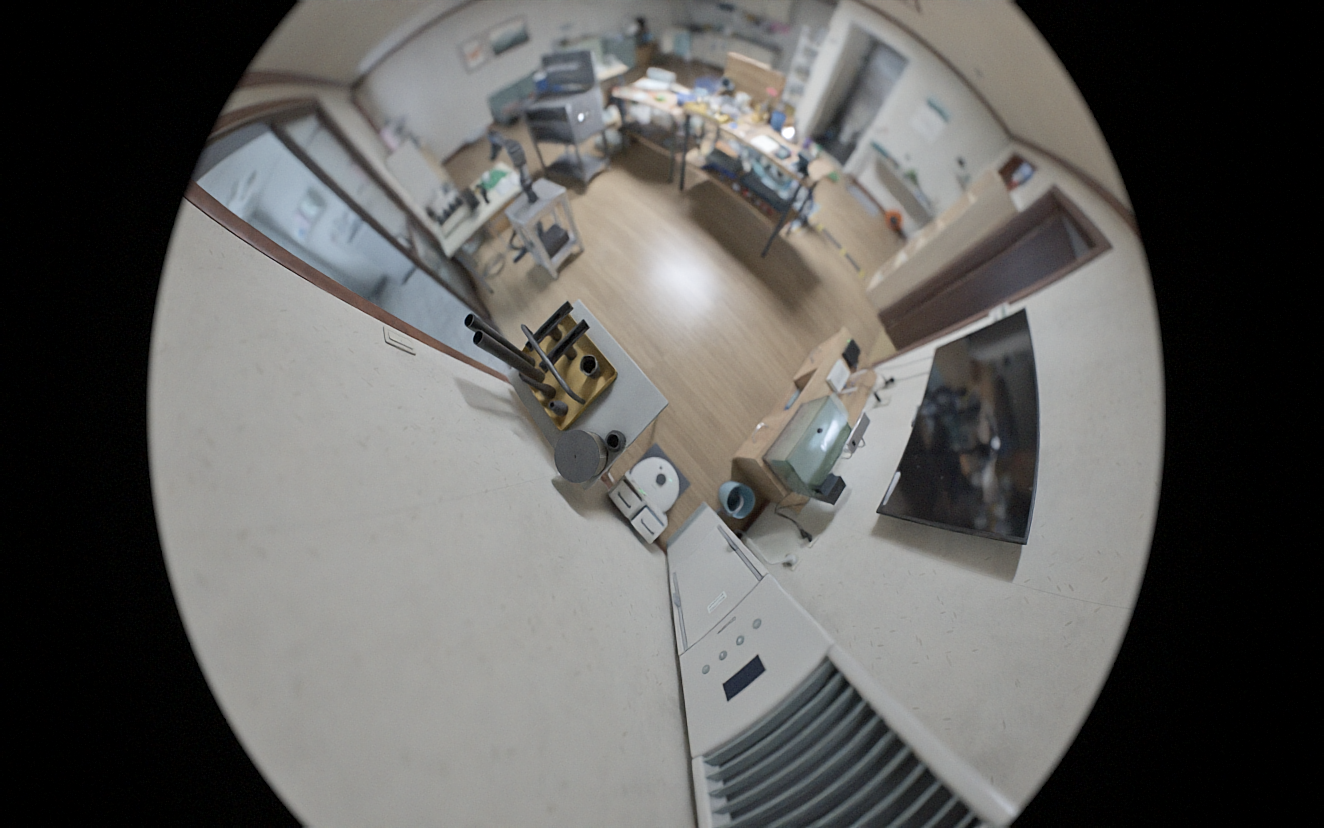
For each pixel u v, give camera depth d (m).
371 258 1.232
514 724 0.155
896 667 0.237
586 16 1.320
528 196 1.093
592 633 0.442
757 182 1.558
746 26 1.582
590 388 1.051
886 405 0.990
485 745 0.102
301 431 0.103
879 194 1.886
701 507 1.489
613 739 0.228
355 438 0.210
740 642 0.437
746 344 1.697
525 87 2.028
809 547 0.872
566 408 1.016
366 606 0.107
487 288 1.690
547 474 0.885
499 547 0.414
